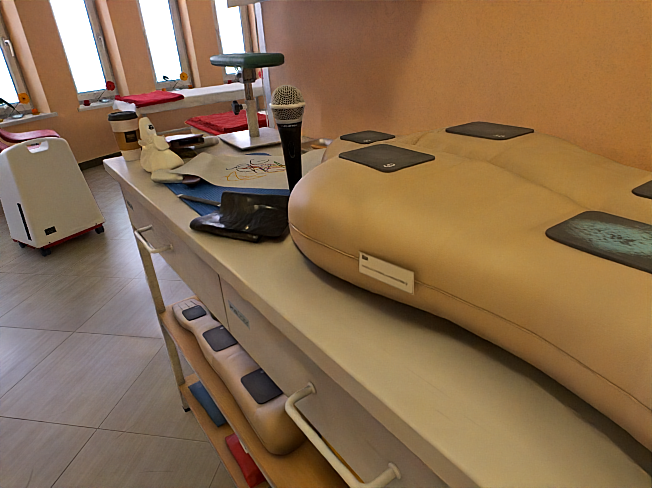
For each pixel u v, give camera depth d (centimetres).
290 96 64.3
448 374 33.4
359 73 91.9
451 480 27.6
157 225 87.3
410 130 85.2
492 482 25.4
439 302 35.0
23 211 246.0
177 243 78.0
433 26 73.7
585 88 57.6
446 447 27.7
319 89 105.0
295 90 65.1
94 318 196.0
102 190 373.2
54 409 147.5
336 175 43.1
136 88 471.6
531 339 29.8
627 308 24.8
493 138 49.7
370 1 83.3
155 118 495.9
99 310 201.7
